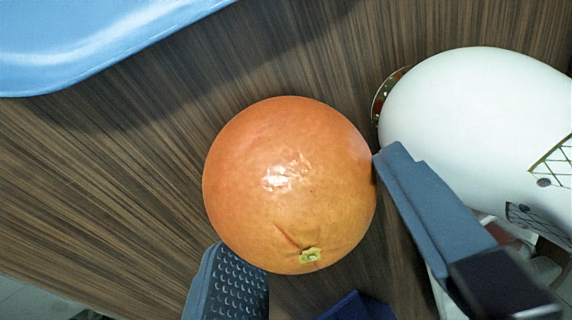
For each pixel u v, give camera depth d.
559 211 0.065
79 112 0.105
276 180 0.073
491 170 0.080
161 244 0.158
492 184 0.081
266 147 0.075
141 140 0.119
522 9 0.139
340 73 0.129
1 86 0.077
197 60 0.107
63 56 0.091
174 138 0.123
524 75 0.082
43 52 0.089
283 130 0.077
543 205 0.069
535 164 0.072
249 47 0.110
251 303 0.106
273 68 0.118
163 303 0.192
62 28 0.087
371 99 0.143
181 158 0.130
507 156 0.077
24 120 0.101
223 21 0.101
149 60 0.102
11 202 0.117
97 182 0.124
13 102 0.096
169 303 0.194
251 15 0.103
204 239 0.167
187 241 0.163
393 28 0.124
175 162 0.130
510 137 0.077
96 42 0.091
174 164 0.130
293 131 0.077
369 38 0.123
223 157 0.082
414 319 0.400
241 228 0.079
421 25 0.127
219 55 0.108
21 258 0.135
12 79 0.084
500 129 0.079
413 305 0.361
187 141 0.126
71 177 0.119
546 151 0.071
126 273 0.163
